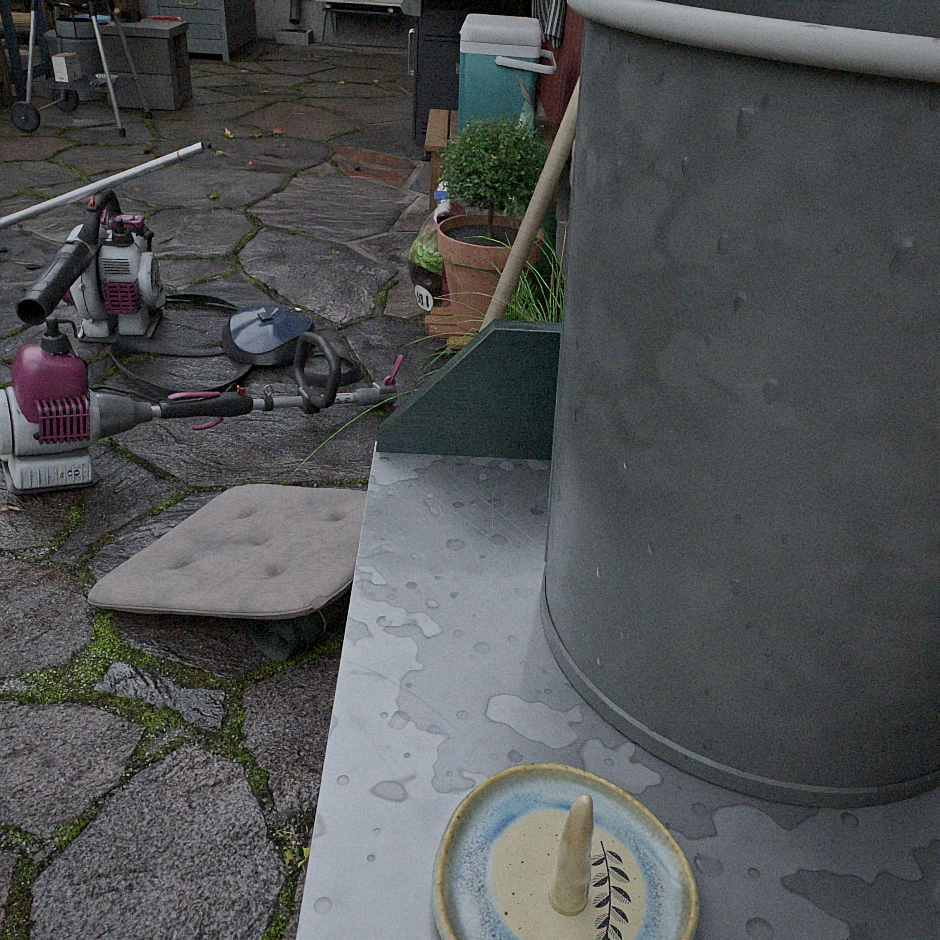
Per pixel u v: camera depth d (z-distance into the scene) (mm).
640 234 299
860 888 346
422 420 587
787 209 254
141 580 1549
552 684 428
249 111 5314
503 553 513
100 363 2402
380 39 8090
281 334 2434
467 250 2341
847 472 285
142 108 5167
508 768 369
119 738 1351
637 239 301
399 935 319
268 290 2915
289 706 1426
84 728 1363
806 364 273
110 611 1582
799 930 330
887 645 322
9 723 1362
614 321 325
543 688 425
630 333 318
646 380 318
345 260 3213
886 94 227
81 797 1260
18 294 2765
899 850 362
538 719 409
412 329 2728
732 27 236
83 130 4645
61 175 3914
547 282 2843
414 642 447
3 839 1196
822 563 307
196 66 6543
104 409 1871
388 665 432
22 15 6689
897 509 287
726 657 346
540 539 527
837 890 345
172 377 2360
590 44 316
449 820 347
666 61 268
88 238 2316
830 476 288
